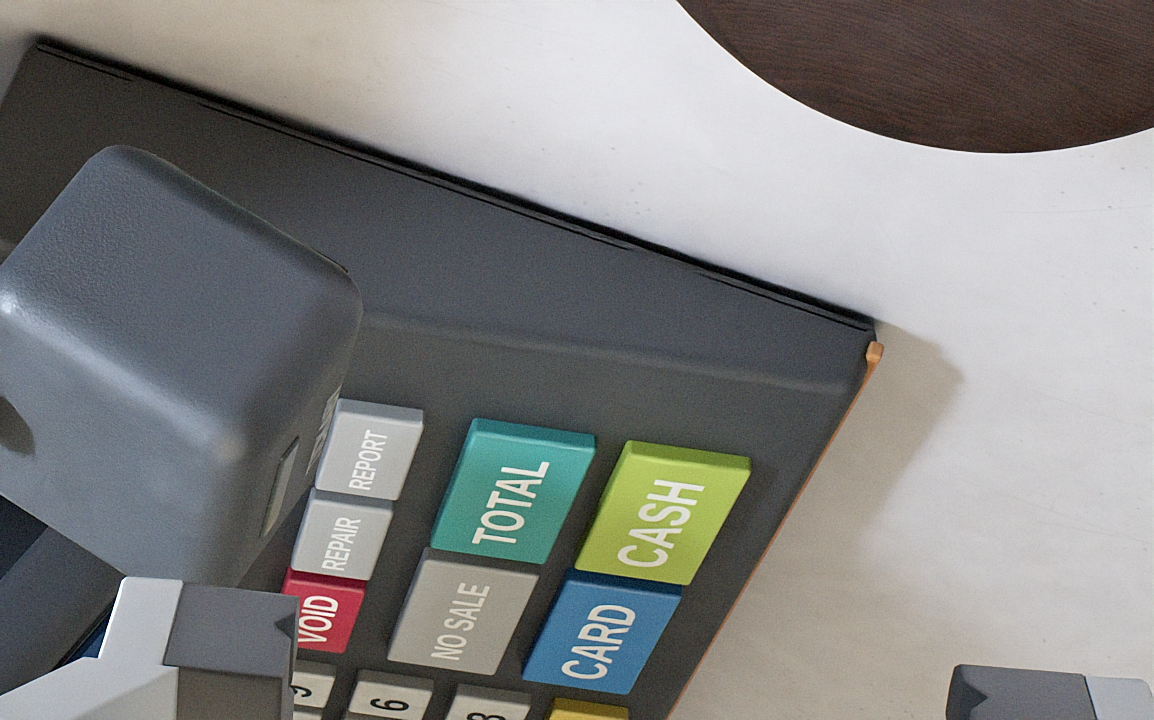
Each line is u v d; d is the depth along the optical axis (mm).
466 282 825
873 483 896
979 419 853
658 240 839
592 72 792
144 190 542
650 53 778
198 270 534
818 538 930
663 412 837
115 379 525
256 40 831
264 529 561
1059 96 658
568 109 807
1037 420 844
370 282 823
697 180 812
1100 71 648
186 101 850
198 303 530
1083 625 917
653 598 918
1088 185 759
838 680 993
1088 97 655
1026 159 759
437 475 882
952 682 252
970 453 867
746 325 824
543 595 936
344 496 896
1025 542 893
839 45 670
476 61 805
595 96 799
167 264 534
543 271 828
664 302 826
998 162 764
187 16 833
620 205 832
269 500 551
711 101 784
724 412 833
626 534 887
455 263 828
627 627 936
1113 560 884
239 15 825
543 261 830
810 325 825
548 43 789
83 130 843
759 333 823
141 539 558
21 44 871
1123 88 649
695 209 822
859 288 824
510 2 781
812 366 818
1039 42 647
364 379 843
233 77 848
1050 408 837
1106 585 896
